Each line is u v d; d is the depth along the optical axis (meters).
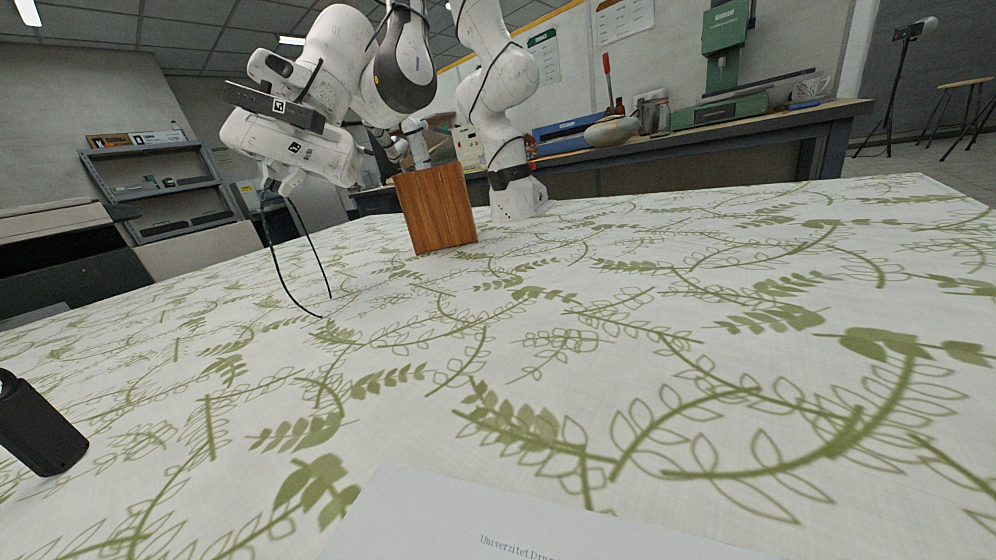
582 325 0.318
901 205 0.423
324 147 0.454
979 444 0.153
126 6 2.394
